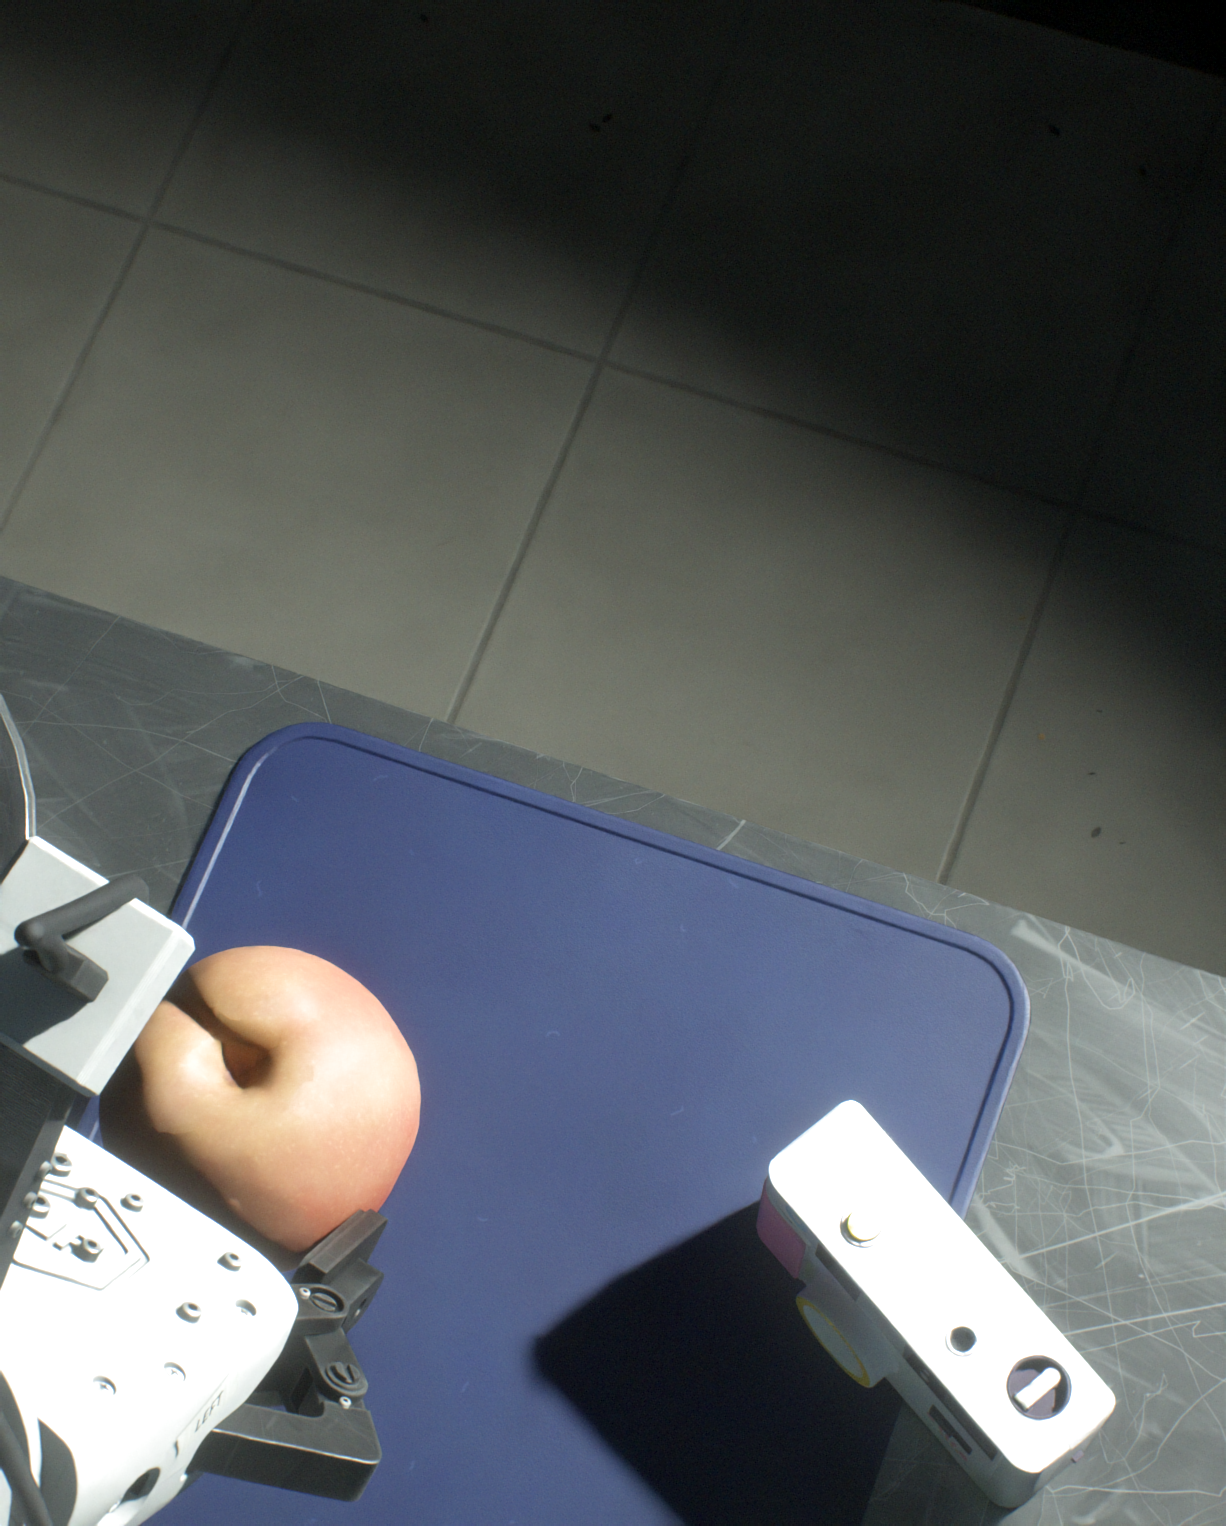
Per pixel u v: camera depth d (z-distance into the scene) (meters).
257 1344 0.790
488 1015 1.113
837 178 2.227
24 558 2.143
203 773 1.149
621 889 1.127
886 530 2.132
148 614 2.126
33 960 0.655
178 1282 0.790
